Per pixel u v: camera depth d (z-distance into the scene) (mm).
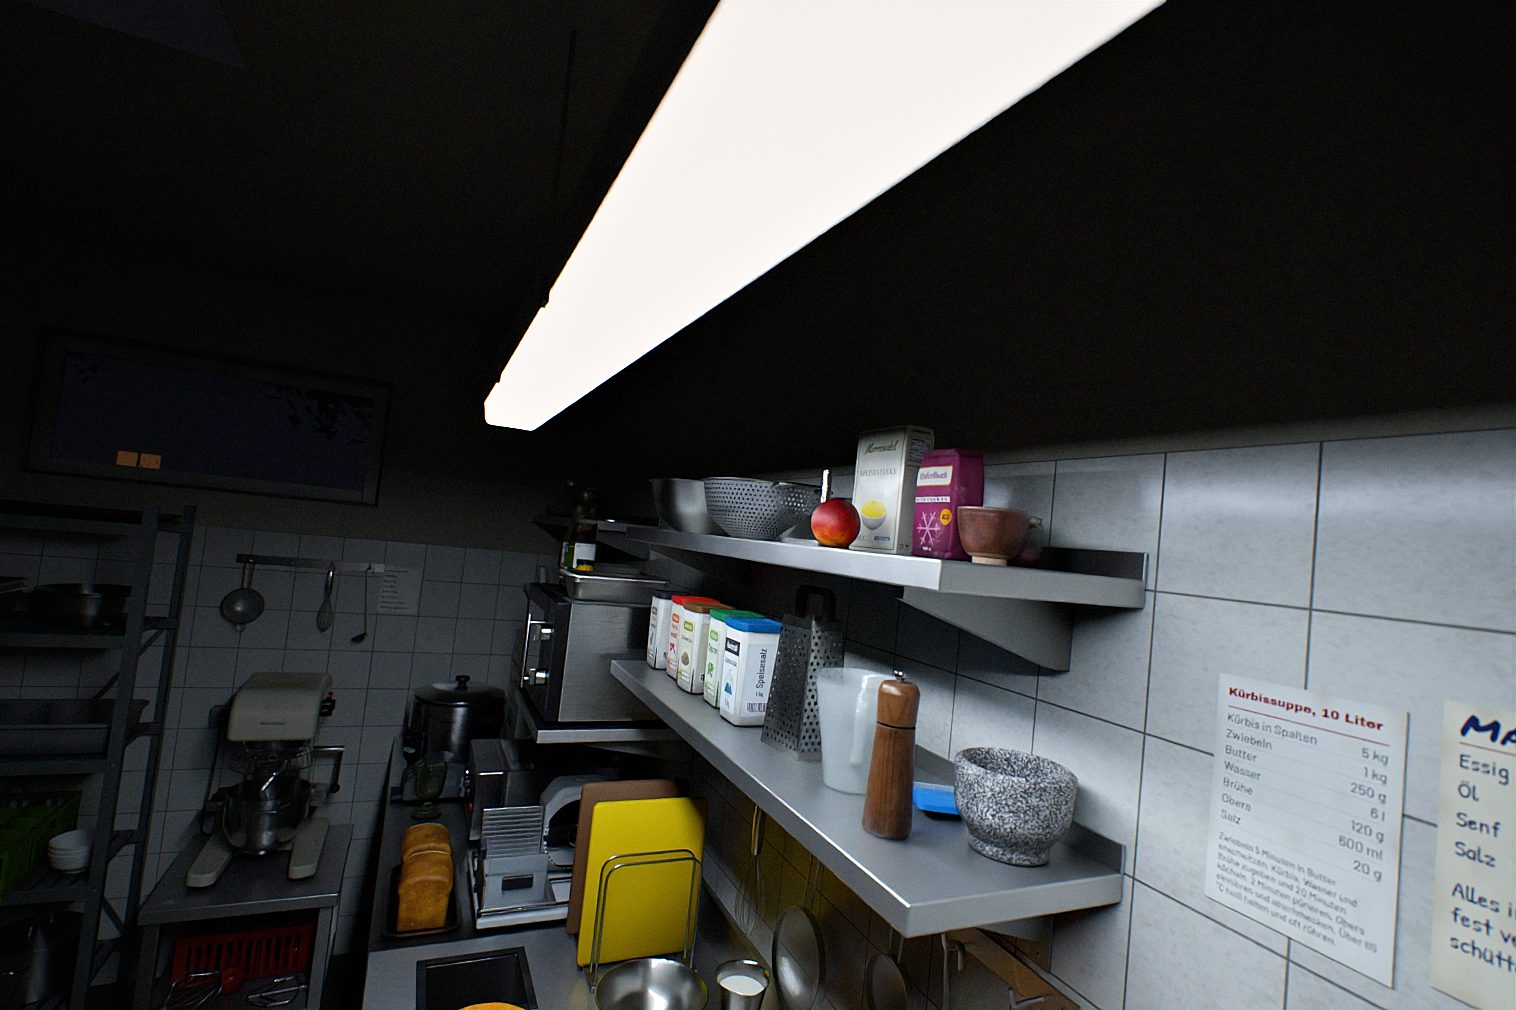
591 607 1723
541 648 1813
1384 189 626
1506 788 512
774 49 247
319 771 2867
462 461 3091
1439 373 576
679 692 1415
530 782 2144
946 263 1171
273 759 2410
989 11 217
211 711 2681
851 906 1201
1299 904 618
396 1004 1328
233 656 2749
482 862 1732
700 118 303
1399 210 614
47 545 2524
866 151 299
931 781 1018
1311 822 617
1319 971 602
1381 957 564
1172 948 714
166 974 2466
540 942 1568
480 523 3121
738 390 1919
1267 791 651
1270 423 688
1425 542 572
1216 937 679
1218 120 772
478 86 1363
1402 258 608
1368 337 623
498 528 3152
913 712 809
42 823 2282
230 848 2490
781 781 951
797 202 350
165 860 2661
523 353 836
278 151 1709
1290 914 624
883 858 745
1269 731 655
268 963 2557
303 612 2845
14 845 2133
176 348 2736
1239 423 715
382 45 1270
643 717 1775
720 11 279
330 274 2619
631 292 511
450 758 2418
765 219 373
